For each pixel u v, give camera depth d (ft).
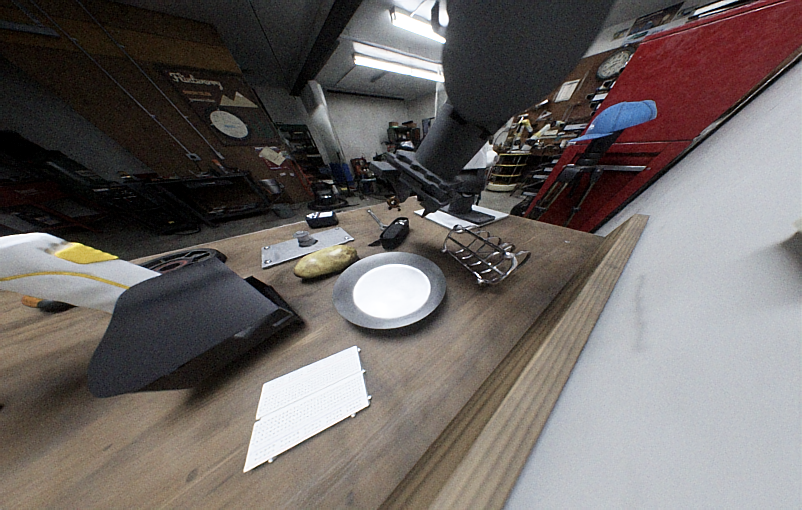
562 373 0.303
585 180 3.251
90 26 5.011
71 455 0.366
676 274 0.345
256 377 0.478
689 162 1.619
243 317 0.450
